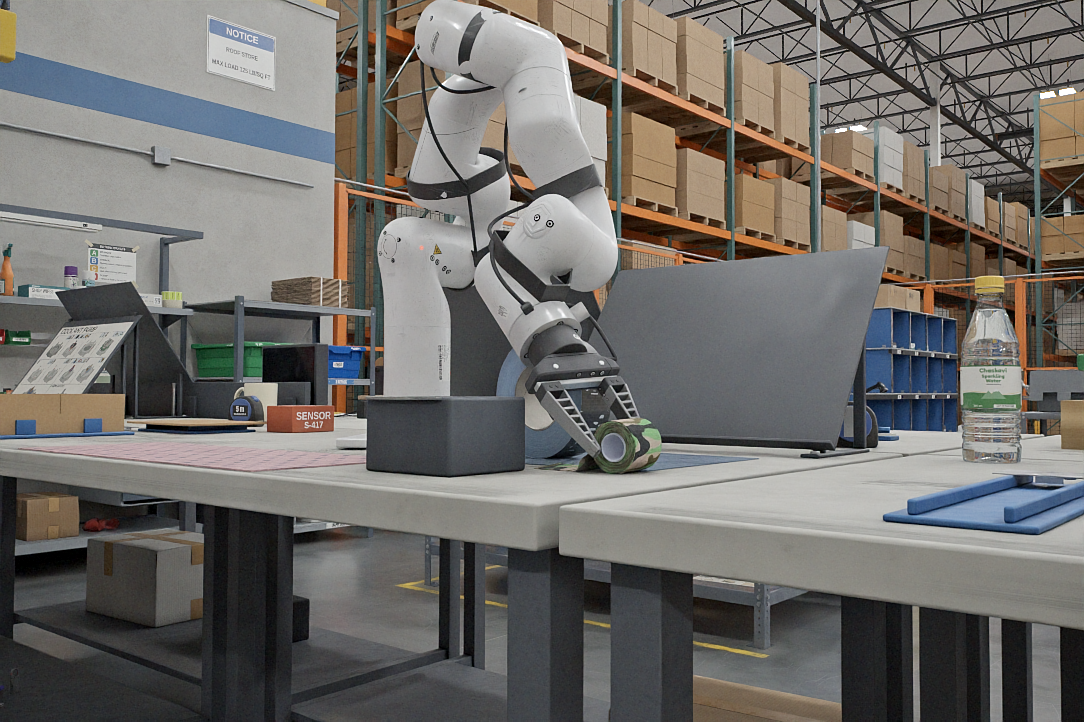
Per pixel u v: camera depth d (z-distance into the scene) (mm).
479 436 927
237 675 2124
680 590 691
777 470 997
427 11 1225
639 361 1441
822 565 558
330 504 845
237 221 6186
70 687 2402
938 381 8827
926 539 534
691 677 700
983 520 577
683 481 870
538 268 1049
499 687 2413
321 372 2486
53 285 5298
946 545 516
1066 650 1760
